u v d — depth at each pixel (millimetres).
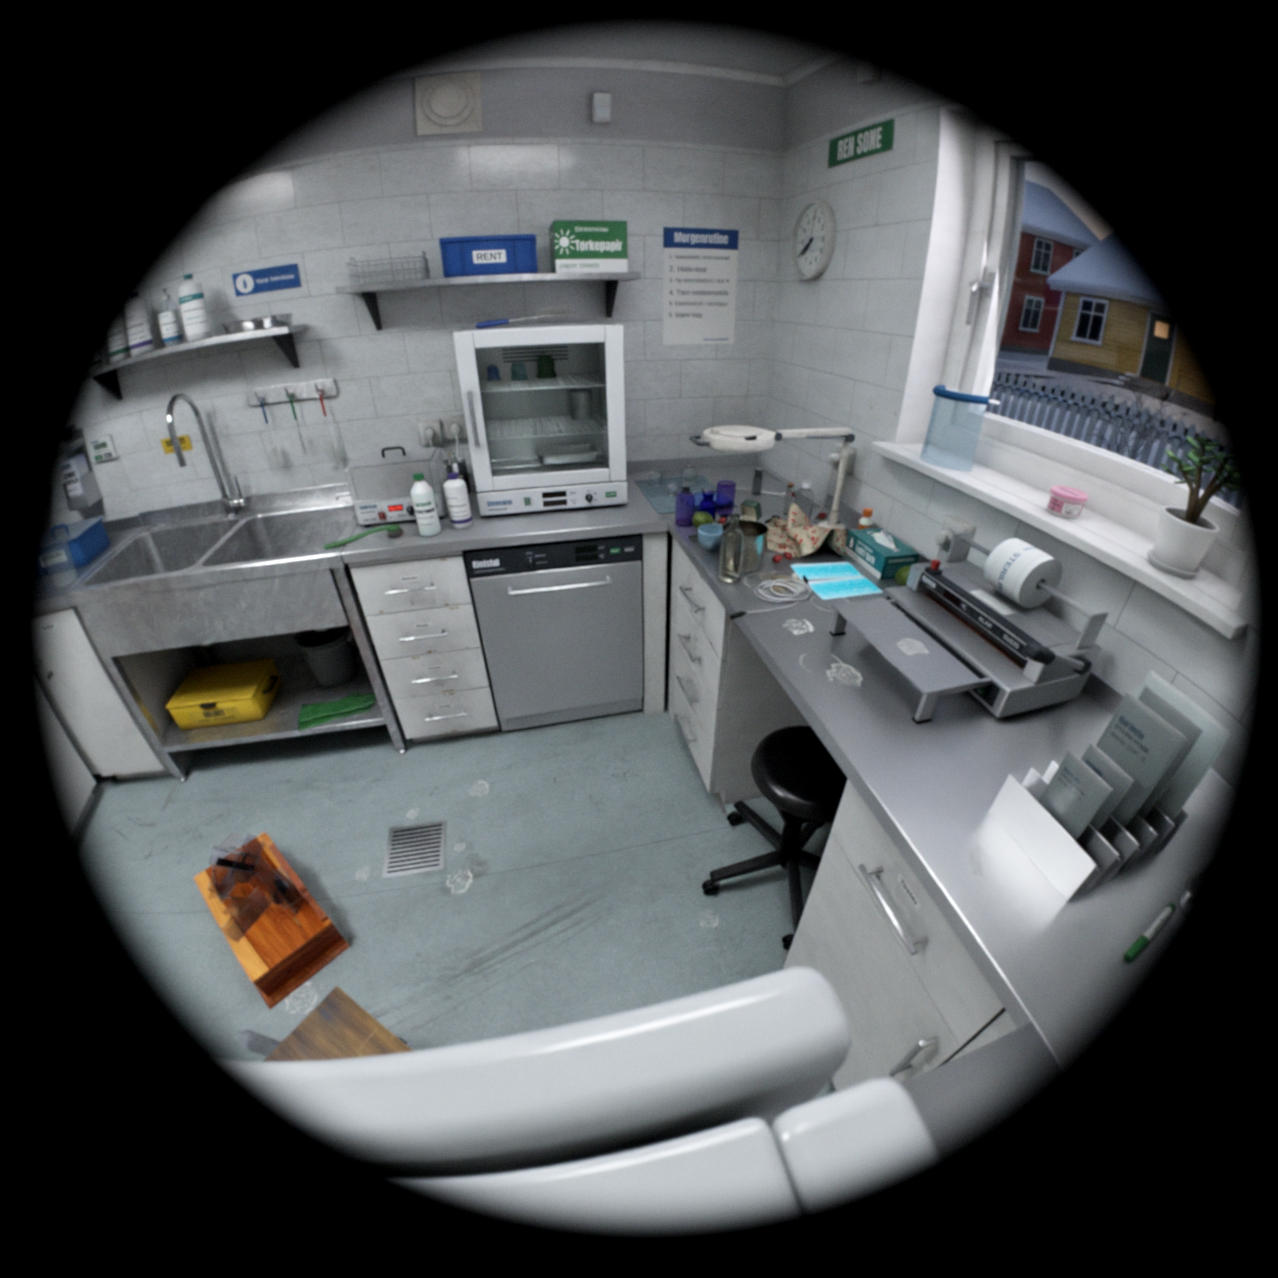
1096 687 986
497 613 1861
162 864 1605
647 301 1961
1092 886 644
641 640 2069
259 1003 1266
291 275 1627
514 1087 175
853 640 1186
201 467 1870
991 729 935
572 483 1839
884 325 1467
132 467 1788
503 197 1670
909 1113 155
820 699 1015
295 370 1793
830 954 1062
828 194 1582
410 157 1534
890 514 1588
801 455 2052
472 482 2159
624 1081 178
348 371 1843
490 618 1865
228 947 1393
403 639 1799
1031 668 920
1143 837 643
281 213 1515
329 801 1892
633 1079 179
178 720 1877
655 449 2277
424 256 1637
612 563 1868
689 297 1984
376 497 1735
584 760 2082
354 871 1651
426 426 1982
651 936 1495
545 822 1836
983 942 608
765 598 1351
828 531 1510
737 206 1842
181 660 2093
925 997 752
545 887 1627
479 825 1822
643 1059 185
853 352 1632
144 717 1742
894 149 1251
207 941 1398
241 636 1670
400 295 1757
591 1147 179
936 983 725
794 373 2007
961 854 719
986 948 601
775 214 1883
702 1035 192
